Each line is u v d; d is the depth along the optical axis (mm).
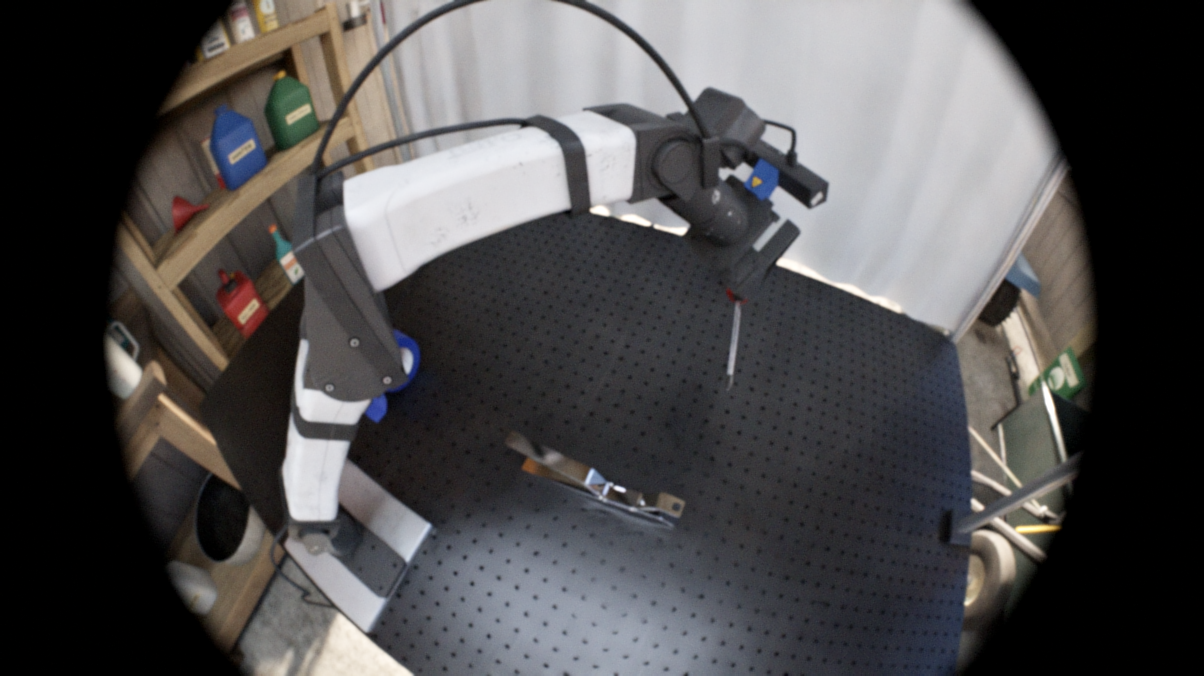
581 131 222
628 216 2236
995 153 330
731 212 343
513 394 557
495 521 436
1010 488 715
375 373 215
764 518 428
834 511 420
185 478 798
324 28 631
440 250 214
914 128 412
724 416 528
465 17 584
